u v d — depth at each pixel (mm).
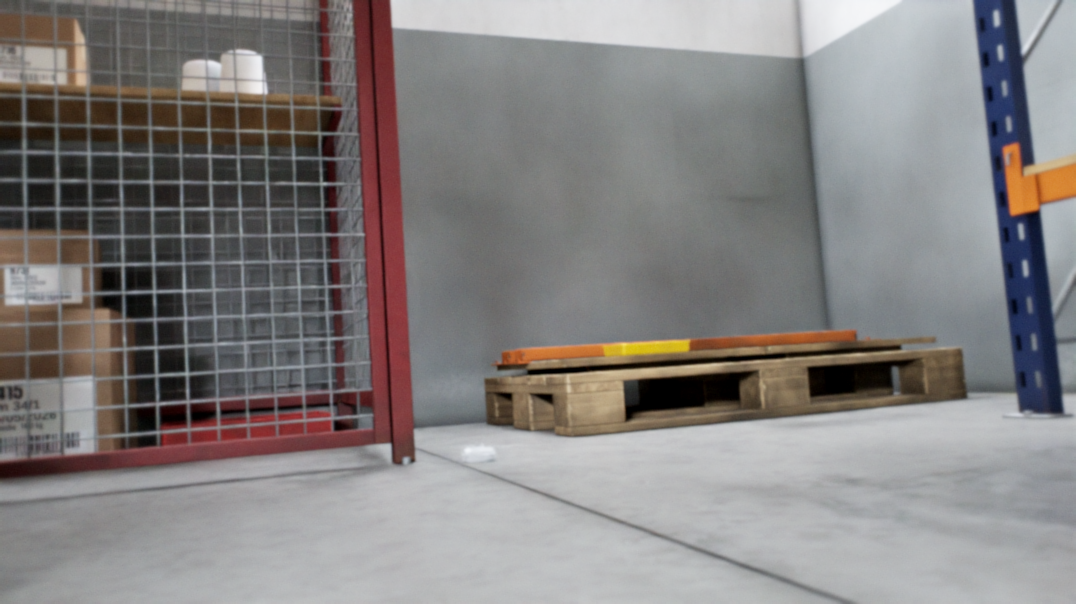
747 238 3071
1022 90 1705
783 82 3197
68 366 1905
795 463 1223
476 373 2680
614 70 2958
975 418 1729
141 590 702
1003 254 1728
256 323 2473
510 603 591
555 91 2874
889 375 2575
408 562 742
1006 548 653
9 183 2296
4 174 2294
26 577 784
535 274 2781
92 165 2348
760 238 3090
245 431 2110
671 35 3052
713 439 1651
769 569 637
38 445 1871
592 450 1594
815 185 3198
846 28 3008
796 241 3142
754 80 3153
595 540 782
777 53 3201
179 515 1111
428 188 2689
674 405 2680
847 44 3006
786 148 3170
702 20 3103
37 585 747
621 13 2991
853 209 3005
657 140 2987
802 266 3140
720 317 3000
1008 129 2392
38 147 2305
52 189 2330
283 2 2595
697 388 2391
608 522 866
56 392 1892
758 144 3130
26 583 758
